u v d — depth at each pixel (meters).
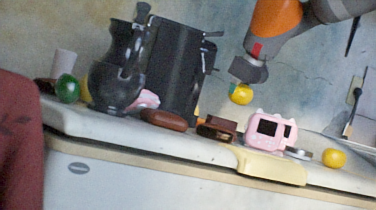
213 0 2.416
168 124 1.627
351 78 2.960
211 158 1.501
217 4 2.431
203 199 1.518
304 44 2.741
